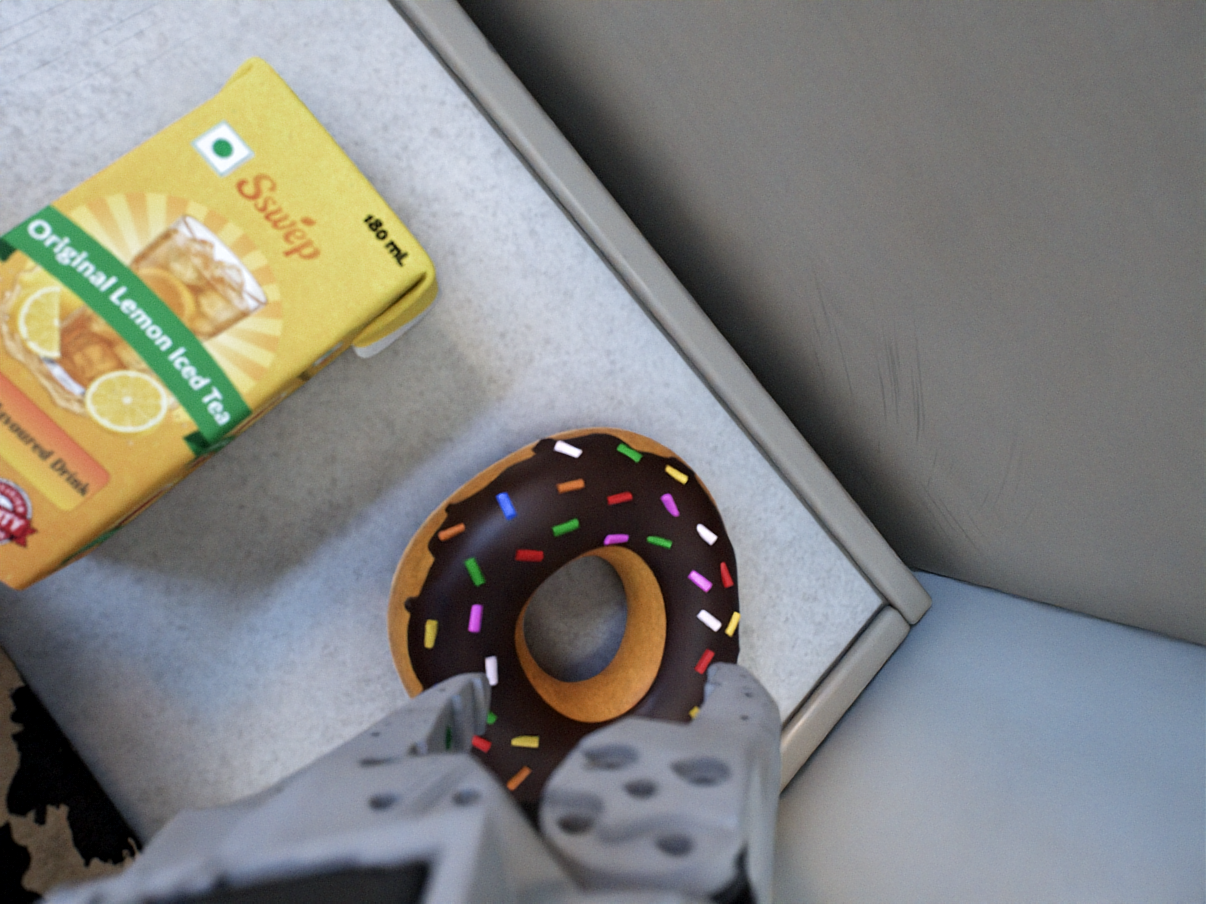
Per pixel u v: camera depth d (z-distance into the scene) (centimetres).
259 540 19.2
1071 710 20.6
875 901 20.3
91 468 14.4
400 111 19.9
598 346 22.1
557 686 19.8
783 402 26.5
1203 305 12.4
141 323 14.6
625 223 21.7
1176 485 15.8
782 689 24.8
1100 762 19.0
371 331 17.4
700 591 19.5
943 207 14.8
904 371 19.8
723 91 17.0
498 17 21.5
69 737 18.0
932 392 19.6
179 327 14.8
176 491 18.5
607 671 21.0
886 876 20.6
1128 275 13.0
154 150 14.5
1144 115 10.9
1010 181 13.3
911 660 25.8
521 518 17.3
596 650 22.5
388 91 19.8
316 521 19.7
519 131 20.6
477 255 20.8
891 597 25.7
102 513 14.5
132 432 14.6
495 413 21.2
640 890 6.4
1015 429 18.3
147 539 18.4
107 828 17.3
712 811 7.0
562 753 18.4
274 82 15.2
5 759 15.1
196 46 18.3
